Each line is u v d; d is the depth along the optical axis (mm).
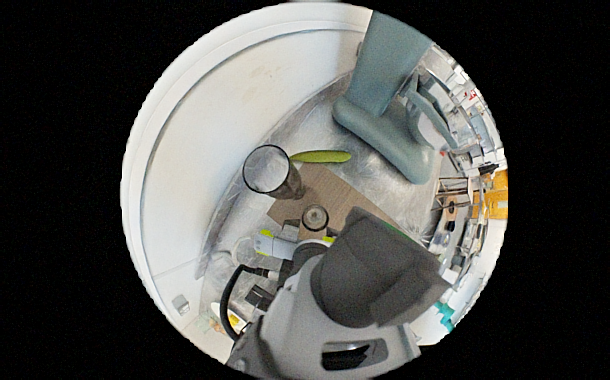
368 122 271
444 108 83
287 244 132
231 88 101
